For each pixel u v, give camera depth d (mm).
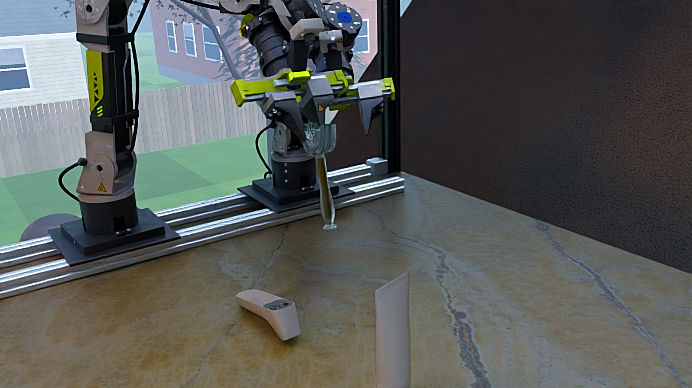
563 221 2102
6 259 1116
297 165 1291
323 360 814
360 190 1359
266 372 793
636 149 2069
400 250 1128
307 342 855
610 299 941
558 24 2594
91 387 778
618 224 1973
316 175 1397
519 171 2328
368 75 3293
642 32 2301
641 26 2318
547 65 2515
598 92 2286
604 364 789
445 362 802
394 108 1527
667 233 1862
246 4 914
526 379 764
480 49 2826
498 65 2697
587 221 2046
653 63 2201
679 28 2208
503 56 2706
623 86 2230
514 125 2461
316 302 958
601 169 2113
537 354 813
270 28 927
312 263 1089
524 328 872
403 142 2835
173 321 919
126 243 1101
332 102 1037
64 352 853
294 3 874
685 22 2205
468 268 1052
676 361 792
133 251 1104
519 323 885
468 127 2618
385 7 1437
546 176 2240
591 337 847
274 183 1334
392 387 713
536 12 2717
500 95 2596
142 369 809
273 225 1254
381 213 1306
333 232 1217
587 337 847
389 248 1138
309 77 919
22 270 1030
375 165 1534
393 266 1068
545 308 921
